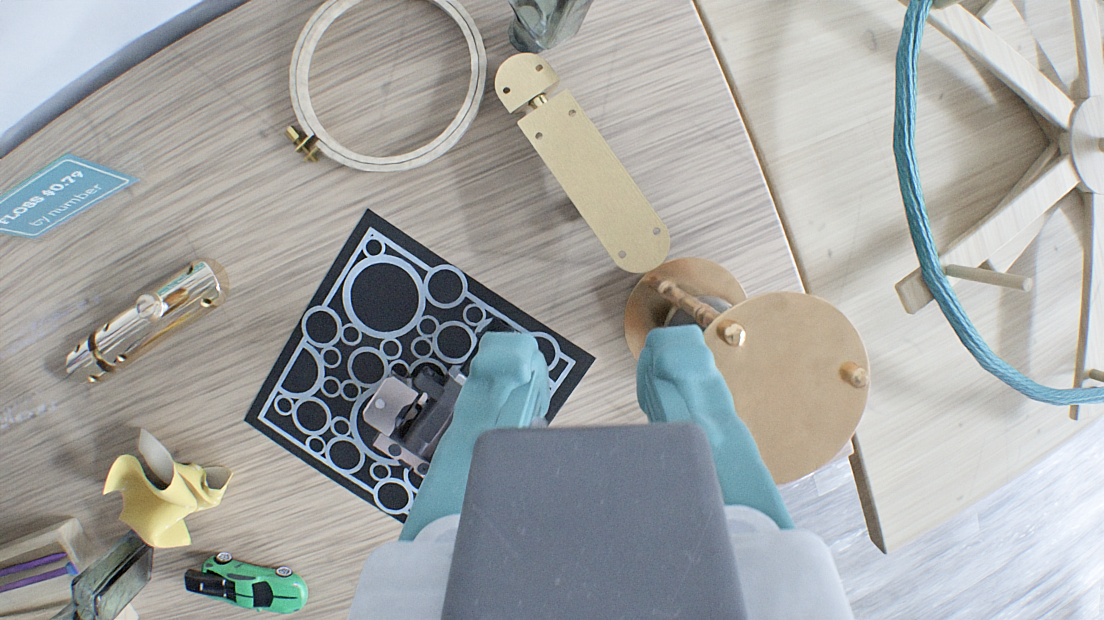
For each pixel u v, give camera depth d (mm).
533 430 84
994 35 428
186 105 325
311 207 337
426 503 120
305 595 353
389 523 360
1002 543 1439
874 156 477
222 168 331
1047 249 498
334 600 364
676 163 347
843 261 484
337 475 354
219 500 343
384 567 87
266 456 351
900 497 513
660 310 346
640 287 344
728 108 346
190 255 334
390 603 81
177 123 325
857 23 464
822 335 211
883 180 479
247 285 339
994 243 446
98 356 325
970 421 510
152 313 307
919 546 1414
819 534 1386
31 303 329
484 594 60
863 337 493
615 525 68
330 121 332
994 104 479
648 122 344
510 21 333
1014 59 431
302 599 352
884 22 465
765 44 461
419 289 345
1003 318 501
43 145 319
